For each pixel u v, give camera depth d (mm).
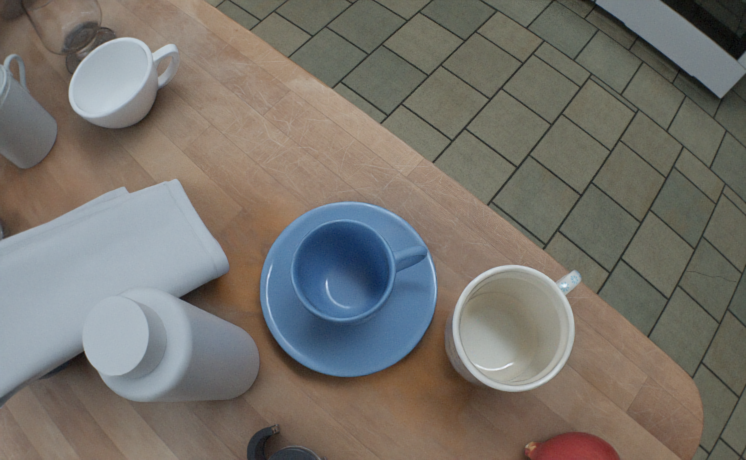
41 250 317
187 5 523
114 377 235
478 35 1559
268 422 378
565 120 1452
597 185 1381
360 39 1552
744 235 1326
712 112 1475
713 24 1246
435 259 422
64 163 457
